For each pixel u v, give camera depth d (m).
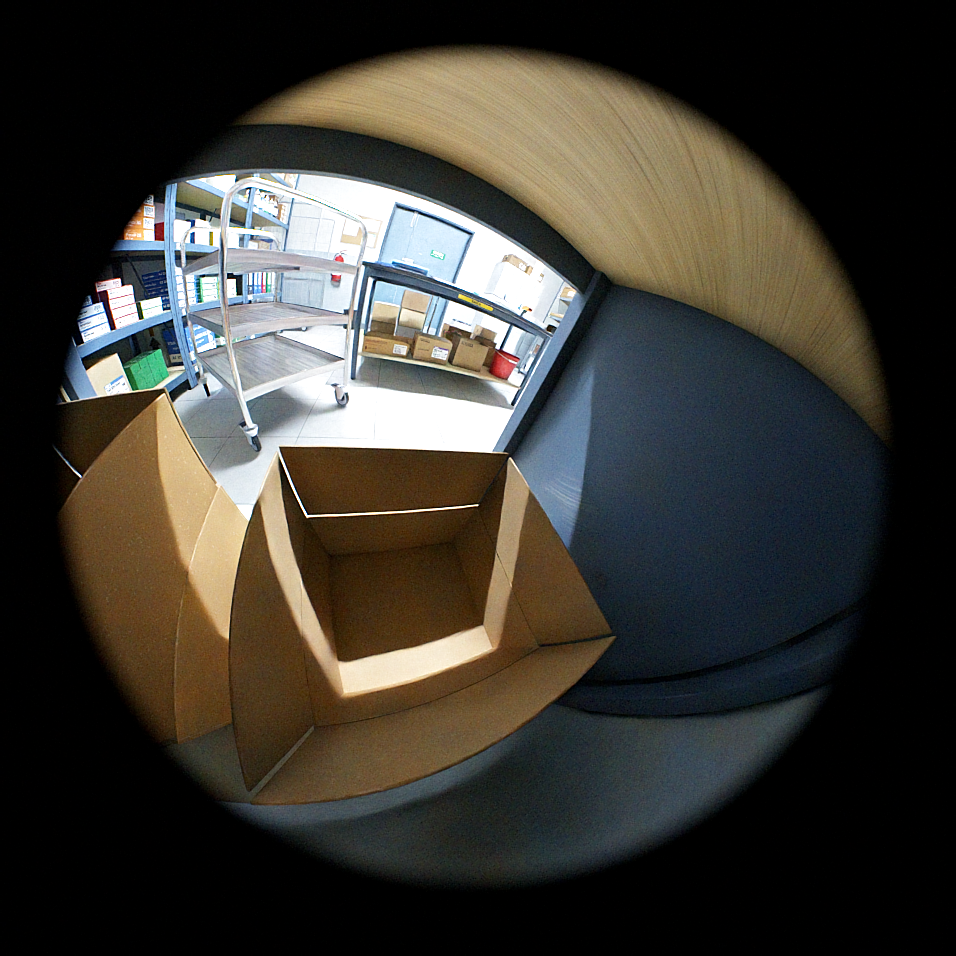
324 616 0.226
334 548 0.328
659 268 0.124
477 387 2.127
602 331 0.276
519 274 2.476
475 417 1.539
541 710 0.079
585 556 0.322
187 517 0.083
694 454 0.174
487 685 0.151
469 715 0.097
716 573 0.133
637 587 0.228
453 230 1.987
